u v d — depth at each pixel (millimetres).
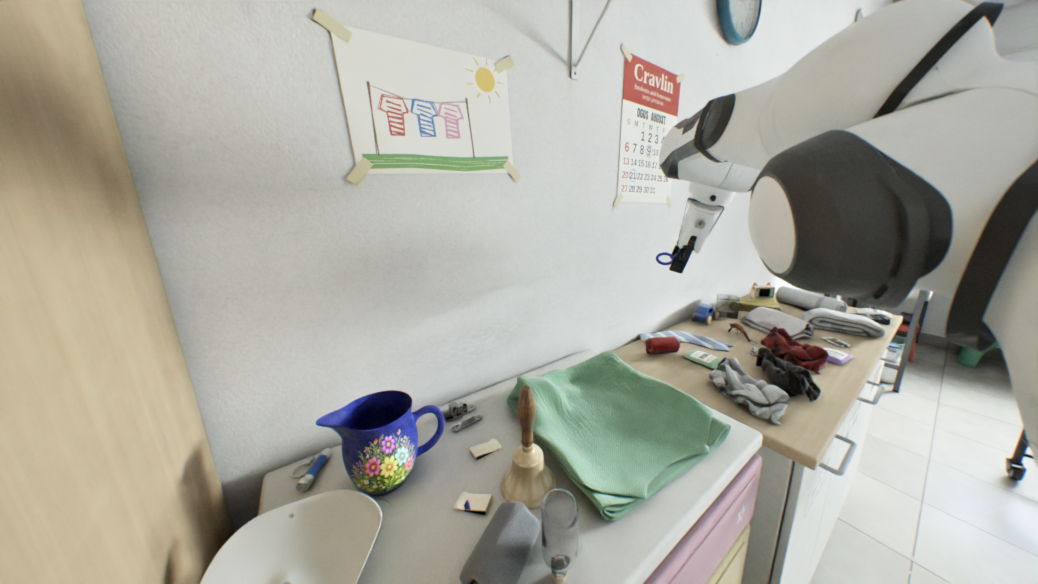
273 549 332
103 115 331
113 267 303
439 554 375
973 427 1859
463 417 590
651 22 855
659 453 513
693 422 565
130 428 287
